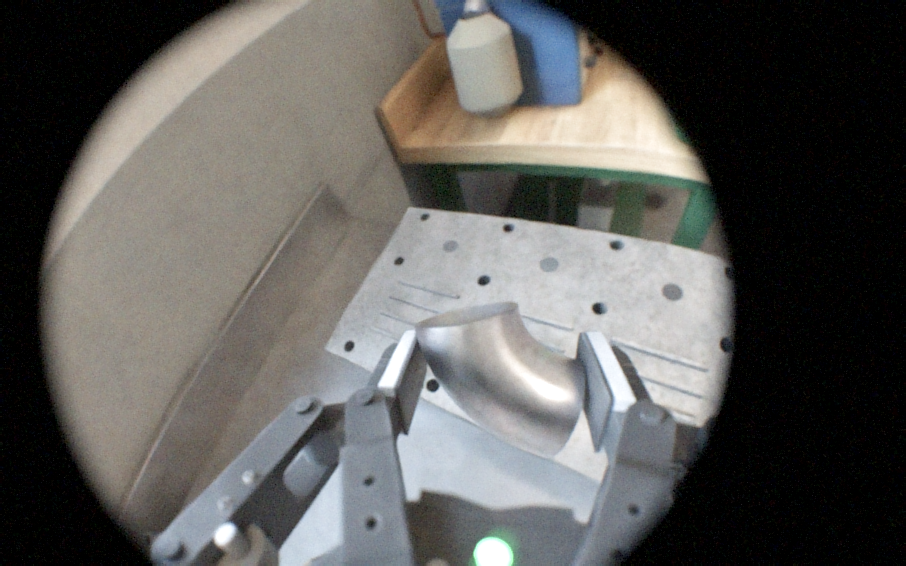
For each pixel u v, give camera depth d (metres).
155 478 0.363
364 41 0.492
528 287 0.265
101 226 0.282
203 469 0.419
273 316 0.466
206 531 0.058
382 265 0.350
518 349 0.095
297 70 0.413
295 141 0.447
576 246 0.264
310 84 0.437
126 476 0.352
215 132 0.352
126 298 0.320
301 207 0.475
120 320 0.320
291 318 0.494
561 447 0.091
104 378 0.316
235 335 0.421
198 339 0.405
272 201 0.445
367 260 0.487
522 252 0.284
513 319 0.097
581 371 0.095
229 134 0.366
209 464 0.419
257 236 0.440
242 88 0.360
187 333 0.391
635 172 0.465
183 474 0.397
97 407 0.313
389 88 0.576
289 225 0.464
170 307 0.365
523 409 0.092
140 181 0.302
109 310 0.308
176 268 0.360
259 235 0.443
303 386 0.418
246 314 0.427
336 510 0.319
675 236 0.540
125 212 0.298
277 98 0.403
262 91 0.382
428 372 0.265
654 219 1.200
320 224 0.495
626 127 0.406
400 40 0.561
